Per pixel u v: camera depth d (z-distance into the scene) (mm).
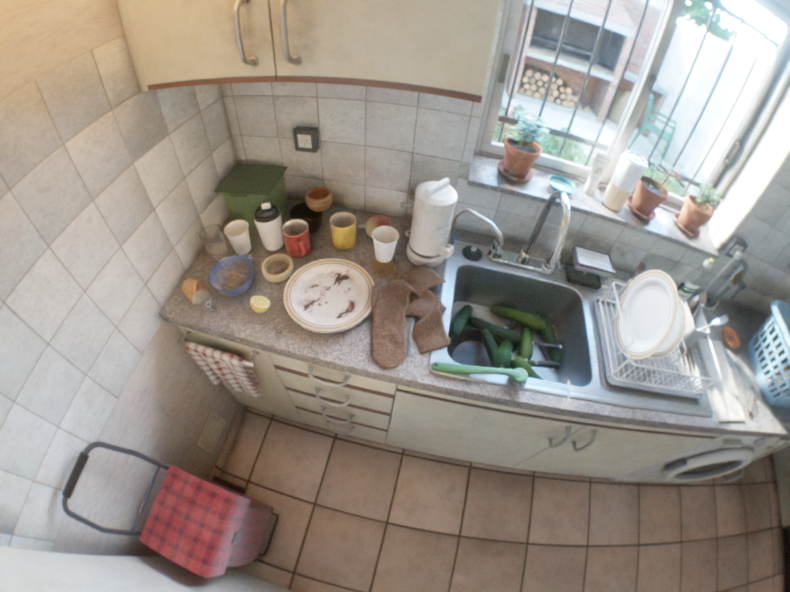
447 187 893
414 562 1227
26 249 445
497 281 1088
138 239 764
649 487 1372
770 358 741
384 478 1463
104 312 689
